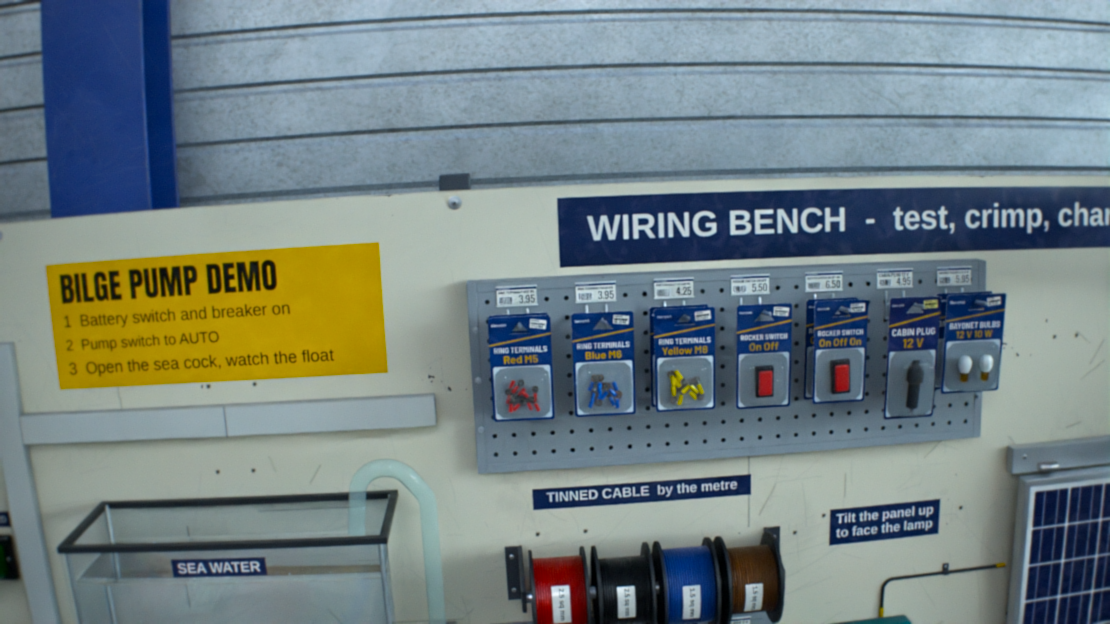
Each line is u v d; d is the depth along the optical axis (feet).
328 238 4.449
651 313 4.445
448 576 4.790
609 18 5.406
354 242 4.465
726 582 4.499
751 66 5.535
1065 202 4.791
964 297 4.454
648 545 4.566
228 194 5.341
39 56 5.083
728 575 4.453
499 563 4.805
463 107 5.396
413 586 4.780
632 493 4.810
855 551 4.997
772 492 4.889
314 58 5.260
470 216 4.501
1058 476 4.899
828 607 5.038
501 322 4.253
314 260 4.457
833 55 5.557
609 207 4.559
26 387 4.404
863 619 5.062
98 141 4.708
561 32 5.380
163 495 4.570
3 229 4.263
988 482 5.014
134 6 4.610
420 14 5.281
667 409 4.417
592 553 4.600
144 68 5.122
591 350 4.321
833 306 4.394
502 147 5.458
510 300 4.483
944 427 4.824
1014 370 4.919
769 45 5.510
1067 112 5.763
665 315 4.324
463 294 4.560
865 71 5.604
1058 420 4.999
